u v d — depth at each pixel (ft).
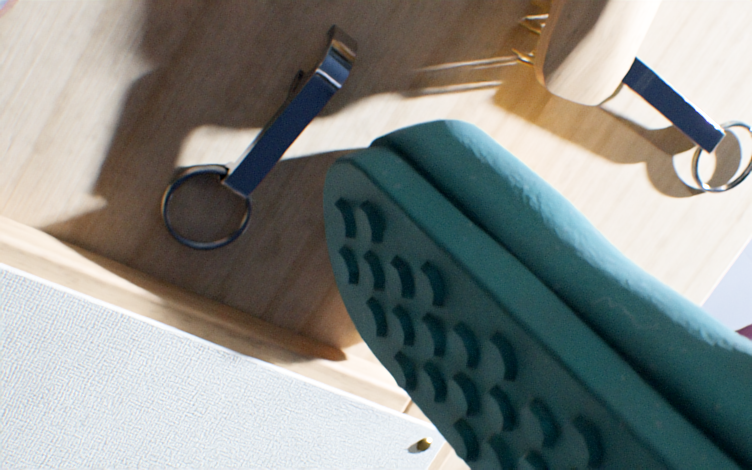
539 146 1.427
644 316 0.222
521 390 0.234
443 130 0.278
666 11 1.402
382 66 1.308
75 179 1.246
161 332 1.289
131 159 1.257
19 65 1.173
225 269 1.356
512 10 1.331
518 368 0.232
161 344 1.296
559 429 0.225
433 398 0.269
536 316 0.226
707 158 1.524
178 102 1.246
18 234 1.213
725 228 1.589
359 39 1.284
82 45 1.185
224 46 1.236
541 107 1.403
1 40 1.156
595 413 0.211
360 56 1.294
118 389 1.303
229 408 1.365
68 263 1.226
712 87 1.475
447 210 0.255
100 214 1.274
